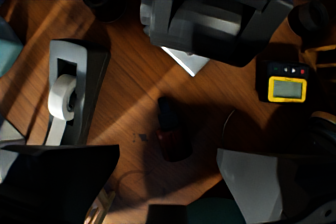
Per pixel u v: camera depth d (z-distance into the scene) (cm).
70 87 18.3
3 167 5.6
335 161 5.0
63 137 20.9
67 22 21.6
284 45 21.2
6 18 21.3
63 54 16.8
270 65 19.1
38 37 22.0
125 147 25.0
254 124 23.7
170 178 25.8
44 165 5.7
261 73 20.6
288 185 5.5
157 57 22.3
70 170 7.3
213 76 22.6
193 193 26.2
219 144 24.4
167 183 26.0
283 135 23.9
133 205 27.1
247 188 8.4
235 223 14.8
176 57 20.8
